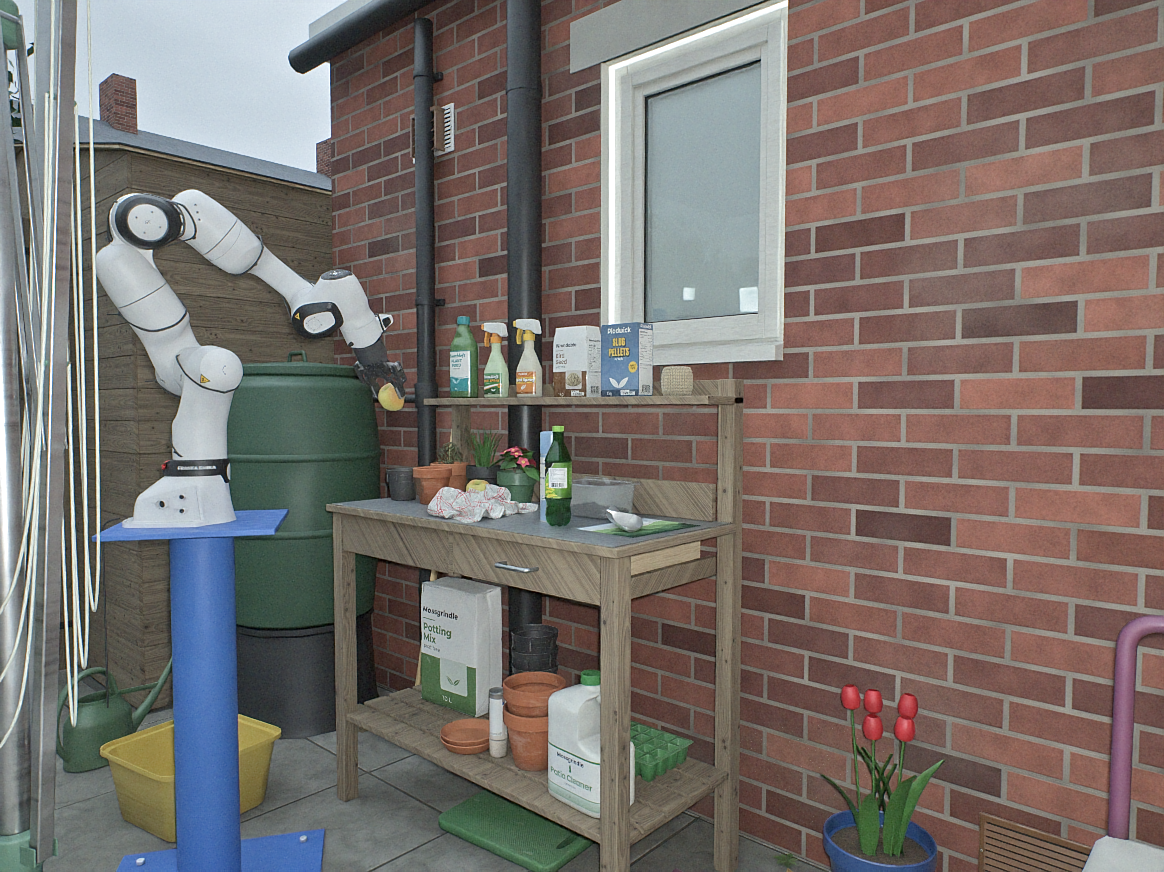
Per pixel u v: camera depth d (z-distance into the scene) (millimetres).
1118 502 1514
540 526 1809
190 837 1734
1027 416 1613
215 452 1729
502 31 2603
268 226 3226
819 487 1920
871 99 1801
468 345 2395
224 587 1746
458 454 2537
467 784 2375
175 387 1729
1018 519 1631
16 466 1026
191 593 1707
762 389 2013
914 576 1776
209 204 1652
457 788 2350
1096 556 1541
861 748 1873
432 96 2804
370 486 2855
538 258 2437
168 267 2945
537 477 2141
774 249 2022
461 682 2246
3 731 1026
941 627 1741
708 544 2139
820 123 1885
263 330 3225
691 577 1825
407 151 2970
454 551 1889
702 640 2163
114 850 2019
